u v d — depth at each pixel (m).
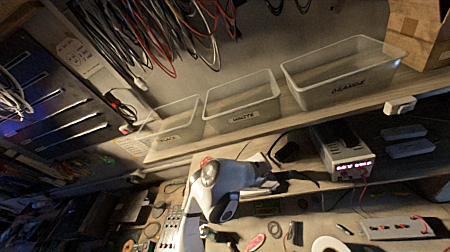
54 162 1.221
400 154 0.593
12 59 0.680
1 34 0.589
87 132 0.963
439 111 0.668
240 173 0.422
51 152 1.143
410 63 0.483
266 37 0.612
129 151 1.135
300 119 0.513
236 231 0.908
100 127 0.933
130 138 1.038
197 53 0.575
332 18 0.566
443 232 0.623
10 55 0.668
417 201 0.711
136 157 1.184
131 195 1.327
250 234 0.871
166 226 1.039
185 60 0.680
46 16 0.581
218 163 0.405
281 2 0.474
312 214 0.826
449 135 0.596
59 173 1.305
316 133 0.660
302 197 0.898
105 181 1.425
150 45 0.642
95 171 1.343
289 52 0.648
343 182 0.623
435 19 0.383
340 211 0.790
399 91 0.446
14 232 1.613
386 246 0.655
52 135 1.015
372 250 0.655
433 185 0.660
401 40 0.492
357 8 0.545
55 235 1.159
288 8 0.549
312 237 0.763
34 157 1.218
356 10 0.548
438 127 0.628
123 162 1.238
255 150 0.897
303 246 0.753
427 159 0.572
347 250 0.620
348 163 0.543
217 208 0.399
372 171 0.611
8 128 0.979
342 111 0.473
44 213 1.696
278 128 0.523
